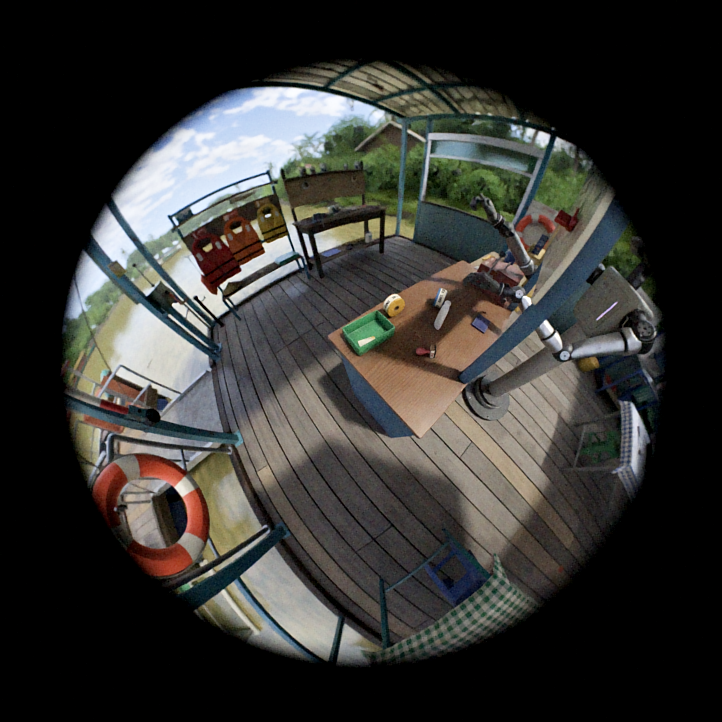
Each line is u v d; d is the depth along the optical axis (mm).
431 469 1023
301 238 1962
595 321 294
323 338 1691
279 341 1705
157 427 474
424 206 2187
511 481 868
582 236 71
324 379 1444
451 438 1123
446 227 2198
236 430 1209
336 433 1203
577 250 87
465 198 4098
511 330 264
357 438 1178
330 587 565
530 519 650
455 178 4028
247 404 1339
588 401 1038
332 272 2380
